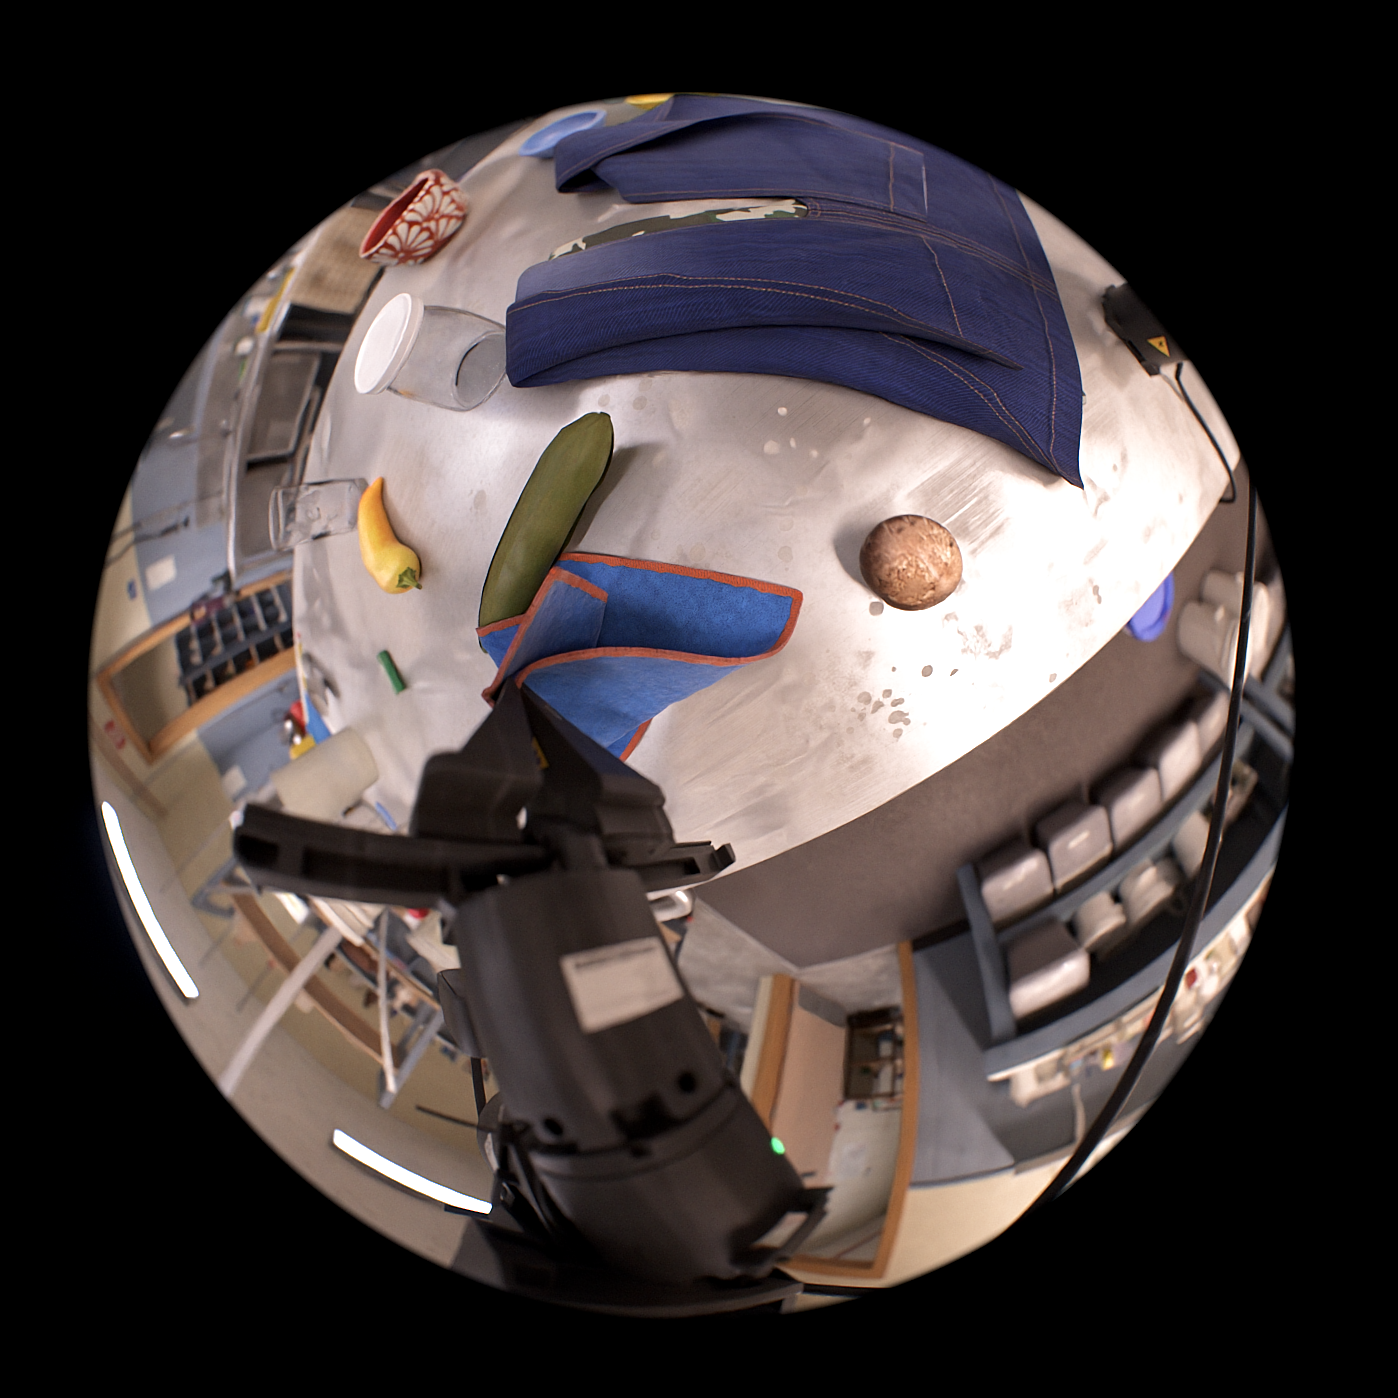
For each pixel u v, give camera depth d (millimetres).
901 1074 1633
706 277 72
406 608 246
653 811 112
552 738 114
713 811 246
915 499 127
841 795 212
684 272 83
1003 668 146
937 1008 1106
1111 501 76
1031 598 125
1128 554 82
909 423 110
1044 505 100
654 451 150
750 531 158
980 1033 808
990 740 984
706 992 2595
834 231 52
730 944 2000
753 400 126
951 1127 476
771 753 212
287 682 1695
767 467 141
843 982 1987
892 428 114
